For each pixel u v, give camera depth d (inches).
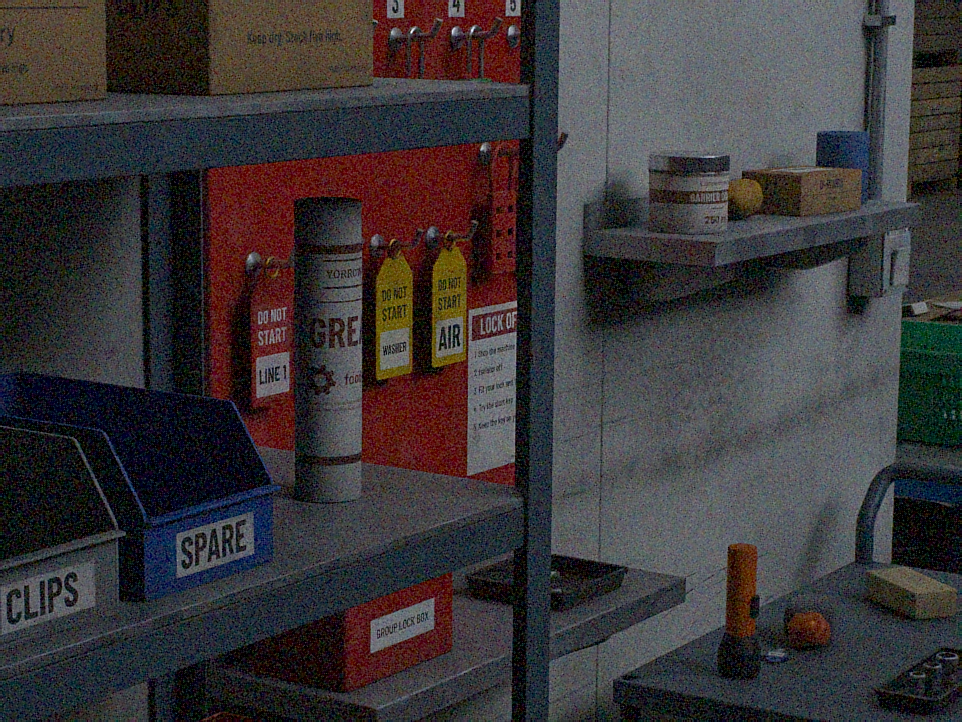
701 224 101.86
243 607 60.64
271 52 63.78
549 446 72.18
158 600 59.39
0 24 55.91
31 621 55.51
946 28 682.20
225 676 83.76
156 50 62.38
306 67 65.26
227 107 58.06
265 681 82.85
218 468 63.91
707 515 115.80
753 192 107.90
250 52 62.97
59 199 75.63
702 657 106.78
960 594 118.17
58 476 58.53
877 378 131.26
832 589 118.91
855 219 110.79
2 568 54.15
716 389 115.17
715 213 102.09
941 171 689.93
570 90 100.92
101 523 57.89
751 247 102.14
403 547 66.48
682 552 114.01
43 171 52.91
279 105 59.75
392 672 83.59
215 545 61.19
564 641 89.98
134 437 65.48
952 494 183.12
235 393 83.40
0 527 59.99
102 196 77.29
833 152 115.43
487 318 96.49
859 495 130.90
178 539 59.88
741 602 103.03
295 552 64.45
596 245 102.76
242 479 63.48
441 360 92.43
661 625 113.00
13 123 52.03
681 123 109.39
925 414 193.05
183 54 61.92
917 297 462.87
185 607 58.79
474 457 96.79
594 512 106.48
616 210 104.64
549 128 70.24
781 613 114.32
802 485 124.56
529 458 71.30
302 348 69.92
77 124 53.72
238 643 60.63
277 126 59.71
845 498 129.36
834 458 127.59
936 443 194.15
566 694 106.11
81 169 53.93
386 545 65.79
